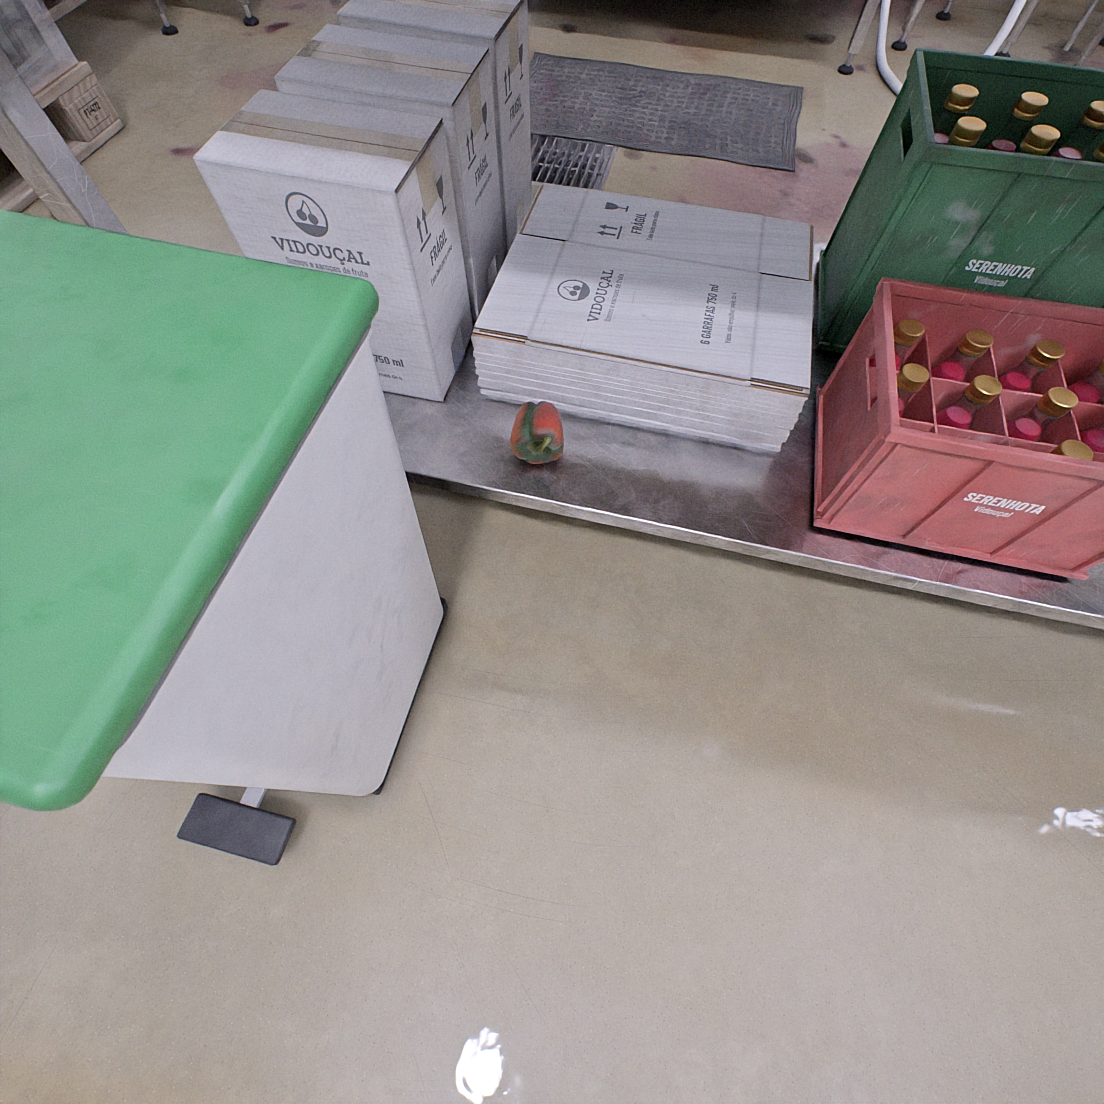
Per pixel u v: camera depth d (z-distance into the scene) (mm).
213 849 730
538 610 902
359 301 376
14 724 237
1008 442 647
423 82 680
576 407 835
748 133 1622
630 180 1506
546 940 688
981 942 696
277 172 584
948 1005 666
